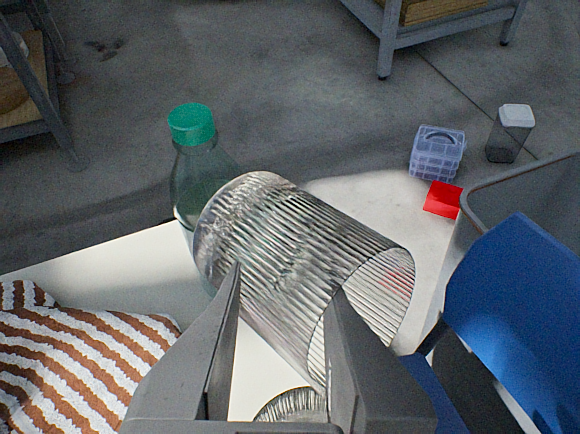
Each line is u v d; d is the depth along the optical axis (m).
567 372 0.437
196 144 0.294
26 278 0.473
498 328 0.502
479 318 0.523
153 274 0.471
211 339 0.144
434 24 1.880
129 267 0.477
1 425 0.362
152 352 0.382
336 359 0.157
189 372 0.132
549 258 0.412
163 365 0.134
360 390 0.129
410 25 1.839
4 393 0.386
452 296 0.549
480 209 0.753
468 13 1.907
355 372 0.135
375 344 0.146
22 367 0.388
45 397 0.358
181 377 0.130
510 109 1.482
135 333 0.393
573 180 0.780
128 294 0.456
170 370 0.132
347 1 1.996
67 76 2.016
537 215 0.853
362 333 0.150
